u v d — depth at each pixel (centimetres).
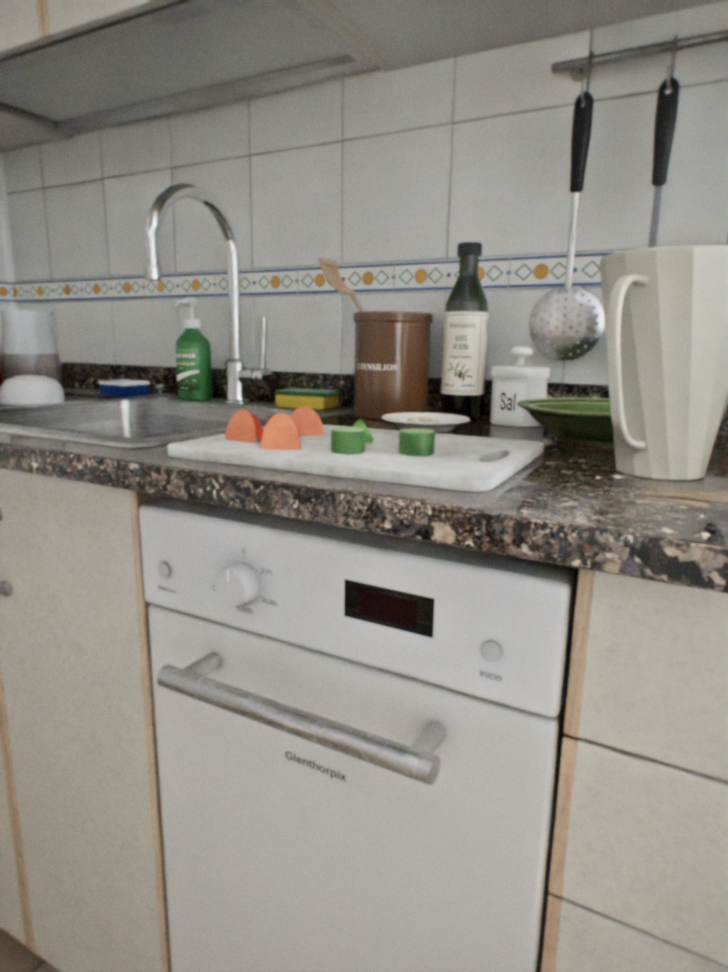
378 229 110.2
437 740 53.1
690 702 44.5
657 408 56.0
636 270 53.7
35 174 148.9
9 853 96.9
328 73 105.1
